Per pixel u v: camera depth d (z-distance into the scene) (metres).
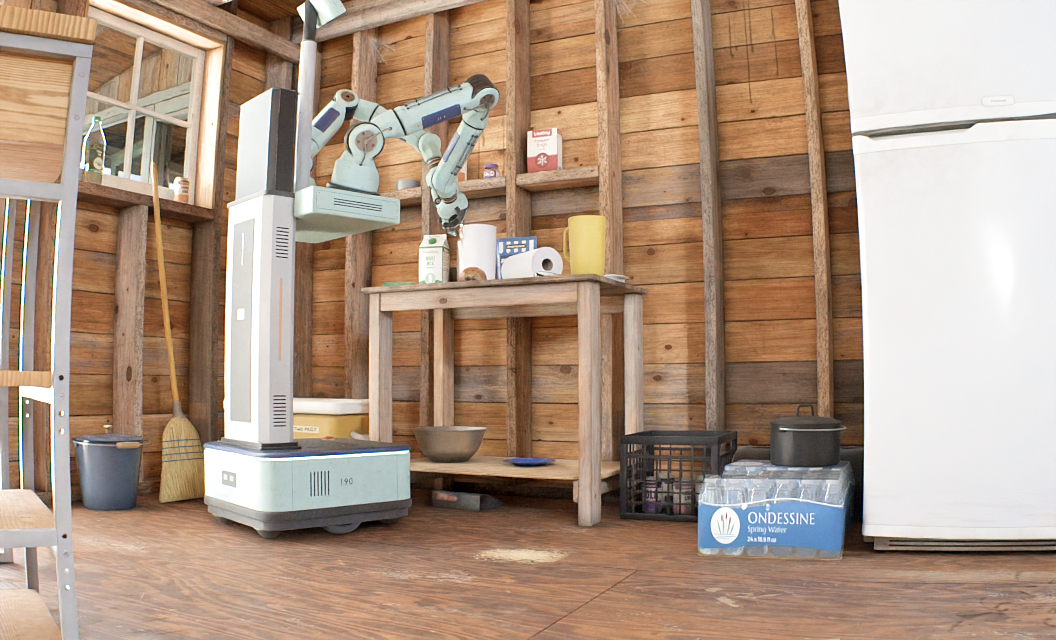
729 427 3.139
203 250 3.577
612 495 3.174
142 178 4.784
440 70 3.727
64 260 1.072
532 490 3.324
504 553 2.231
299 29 3.991
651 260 3.320
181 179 3.442
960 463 1.895
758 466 2.423
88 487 2.687
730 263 3.176
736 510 2.120
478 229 3.081
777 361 3.082
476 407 3.631
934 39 1.971
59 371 1.060
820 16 3.055
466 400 3.654
